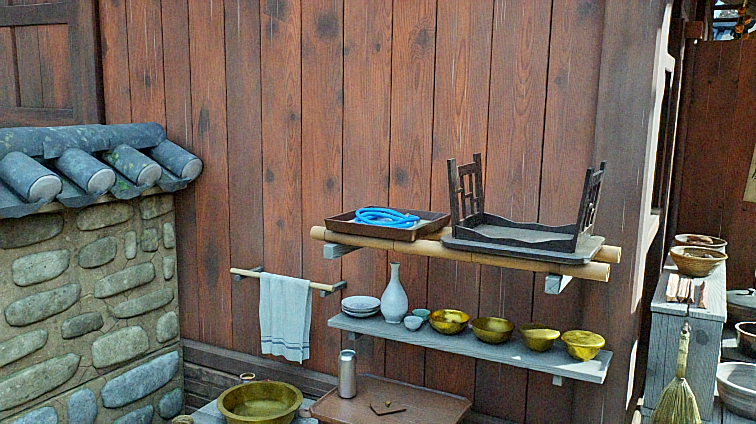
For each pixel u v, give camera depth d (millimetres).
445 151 2443
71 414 2608
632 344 2199
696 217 3337
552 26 2192
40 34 3443
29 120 3573
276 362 2987
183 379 3179
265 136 2822
